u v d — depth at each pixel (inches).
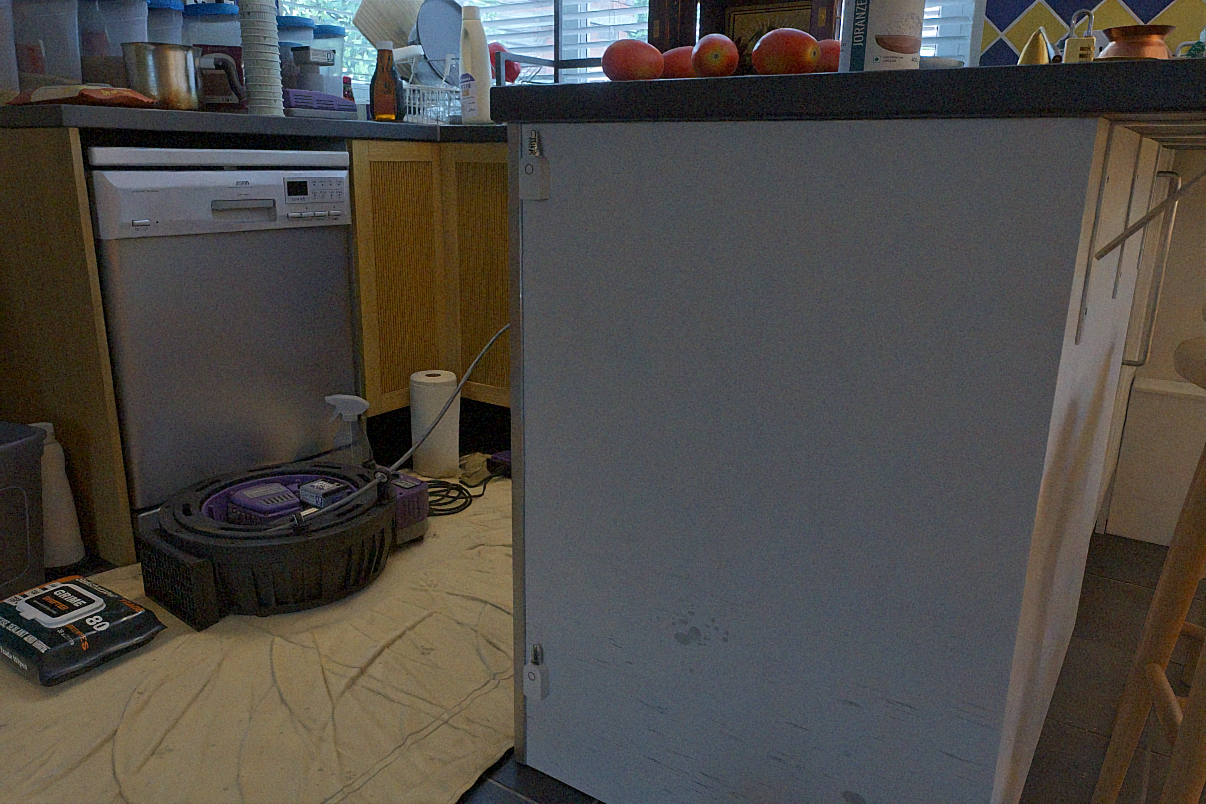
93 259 64.91
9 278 72.17
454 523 80.72
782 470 36.36
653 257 37.68
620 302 39.11
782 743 39.19
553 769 47.96
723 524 38.52
